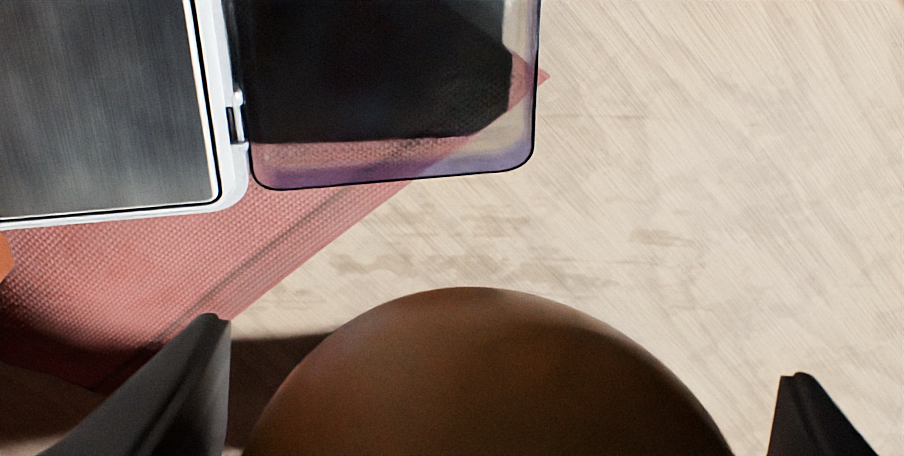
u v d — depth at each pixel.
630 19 0.320
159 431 0.119
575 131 0.343
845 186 0.362
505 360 0.127
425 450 0.121
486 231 0.365
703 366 0.410
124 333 0.379
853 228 0.374
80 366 0.388
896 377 0.420
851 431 0.128
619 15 0.319
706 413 0.137
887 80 0.338
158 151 0.308
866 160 0.356
